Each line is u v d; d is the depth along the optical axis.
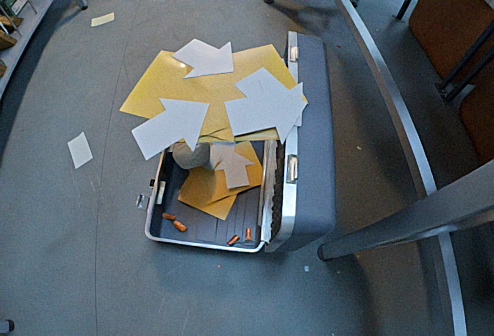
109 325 0.666
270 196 0.706
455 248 0.766
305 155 0.405
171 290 0.717
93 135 0.909
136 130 0.421
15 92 1.007
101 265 0.734
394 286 0.724
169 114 0.430
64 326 0.651
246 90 0.443
